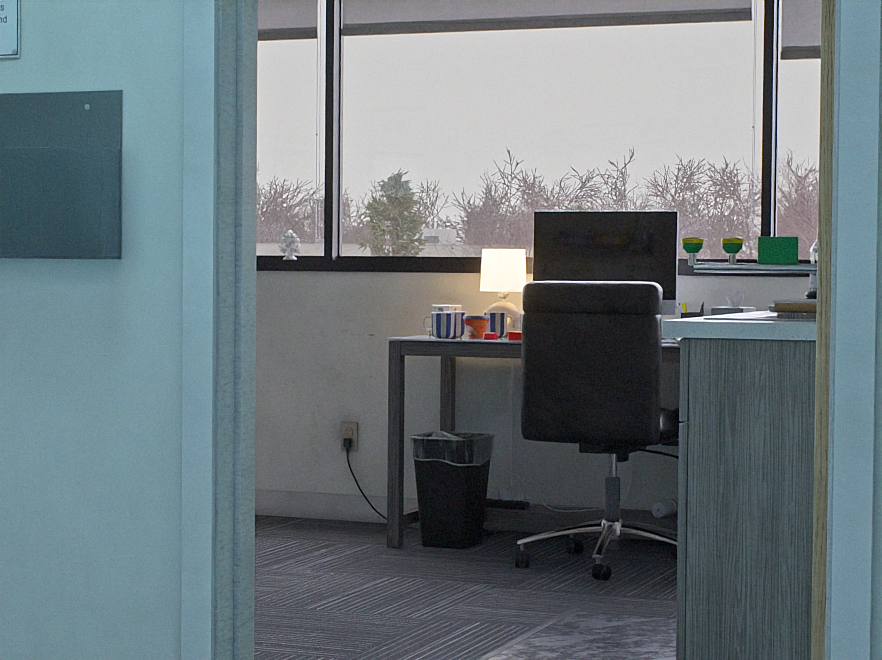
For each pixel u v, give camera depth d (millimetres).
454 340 6687
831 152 2655
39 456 3001
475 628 5322
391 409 6789
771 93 6868
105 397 2953
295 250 7580
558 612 5578
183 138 2891
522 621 5432
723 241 3735
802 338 3649
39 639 3010
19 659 3025
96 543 2967
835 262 2535
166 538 2921
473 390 7308
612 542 6403
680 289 6999
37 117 3125
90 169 3091
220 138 2868
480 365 7295
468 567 6385
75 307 2969
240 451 2924
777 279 6866
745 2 6924
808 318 3796
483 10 7295
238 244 2915
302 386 7574
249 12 2919
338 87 7541
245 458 2938
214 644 2895
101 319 2952
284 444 7611
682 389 3747
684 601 3757
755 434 3694
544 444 7209
